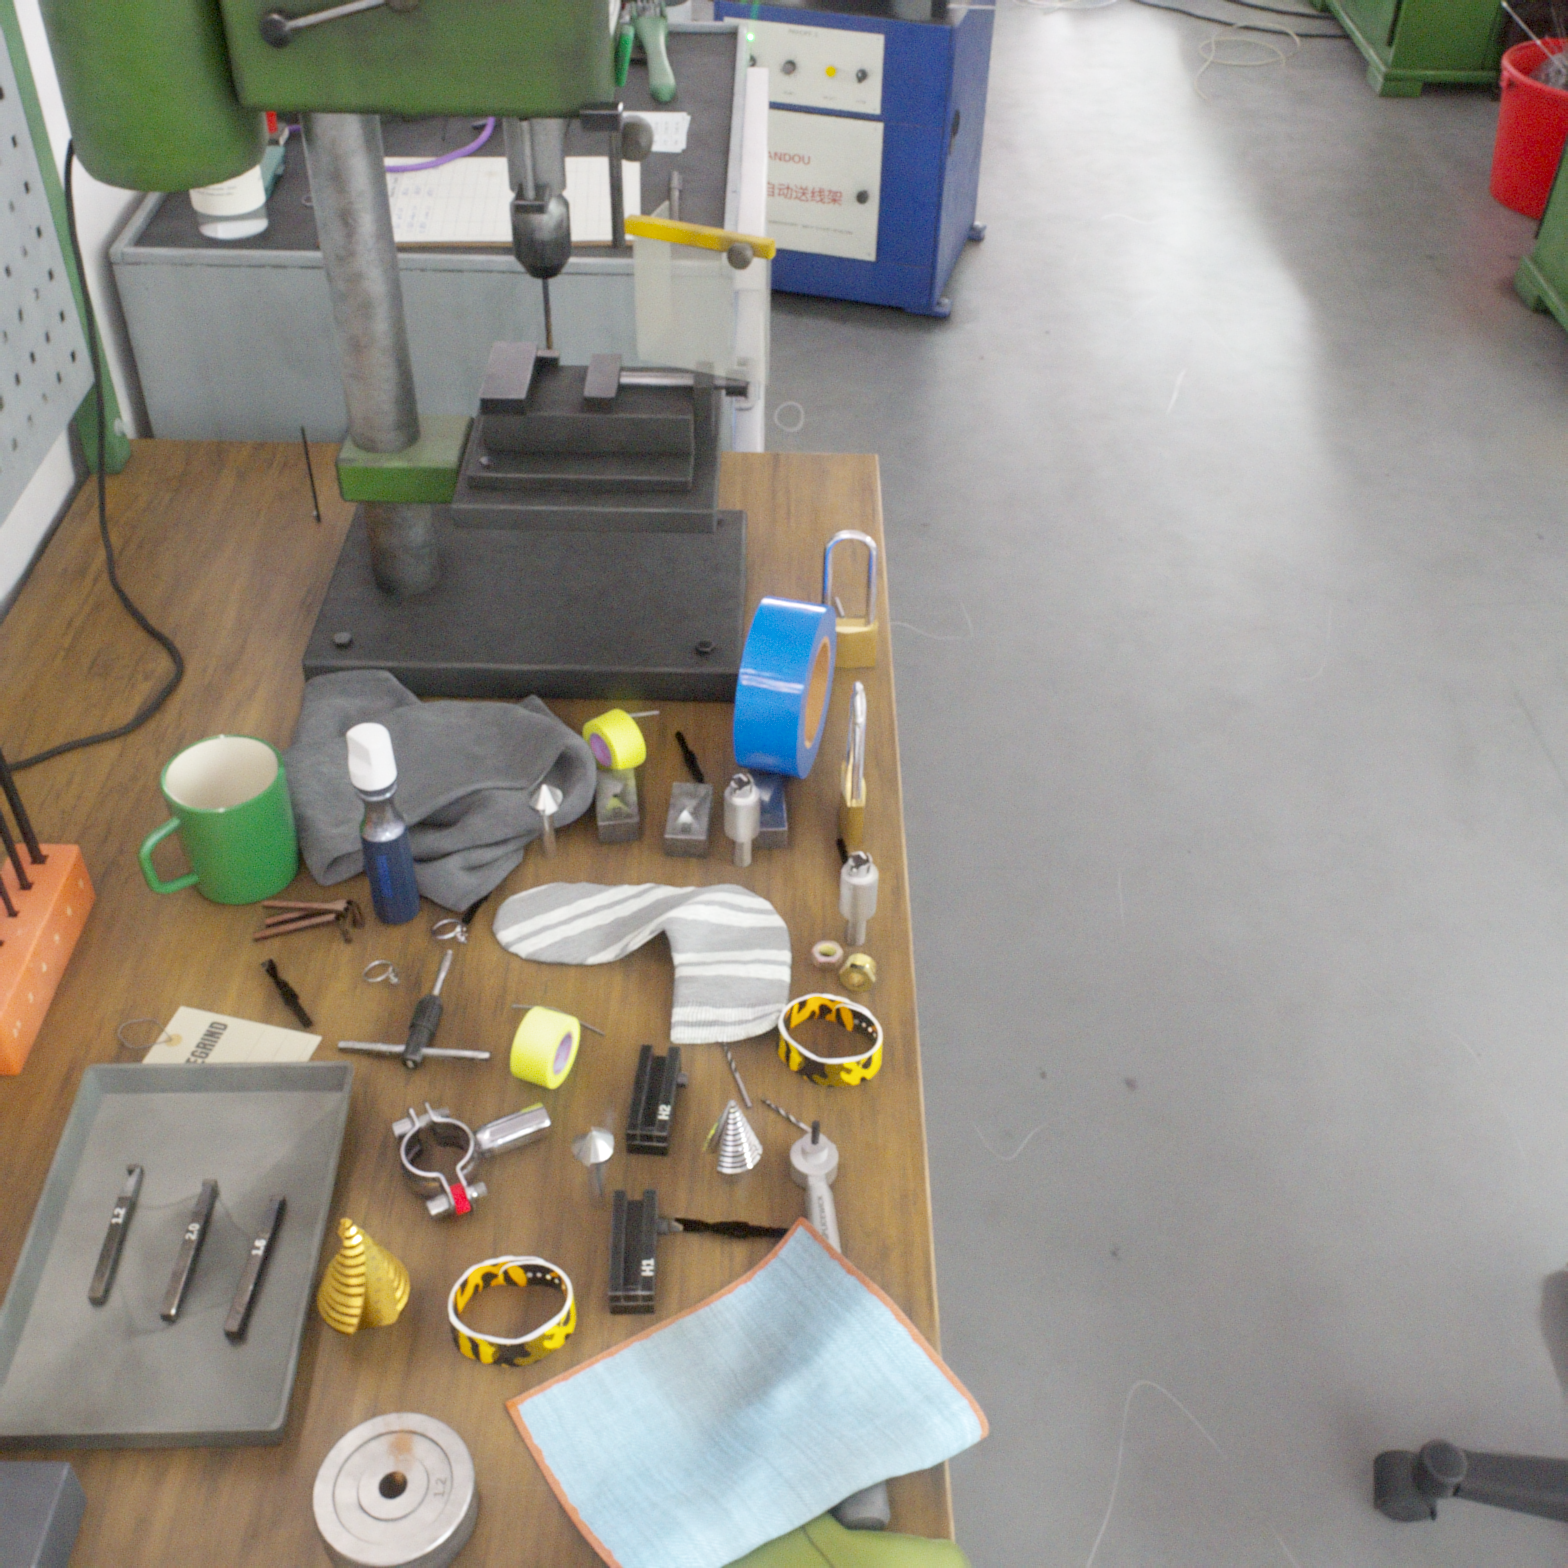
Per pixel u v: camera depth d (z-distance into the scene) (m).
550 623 1.415
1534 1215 2.059
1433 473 3.352
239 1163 1.046
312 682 1.375
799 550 1.568
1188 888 2.466
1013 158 4.506
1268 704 2.792
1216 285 3.961
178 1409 0.926
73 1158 1.036
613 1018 1.143
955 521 3.181
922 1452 0.886
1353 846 2.541
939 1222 2.032
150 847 1.154
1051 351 3.696
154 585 1.502
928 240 3.675
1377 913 2.437
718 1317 0.975
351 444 1.360
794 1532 0.864
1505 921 2.431
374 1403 0.933
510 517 1.304
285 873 1.218
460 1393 0.939
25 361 1.424
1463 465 3.378
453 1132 1.054
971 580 3.037
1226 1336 1.928
